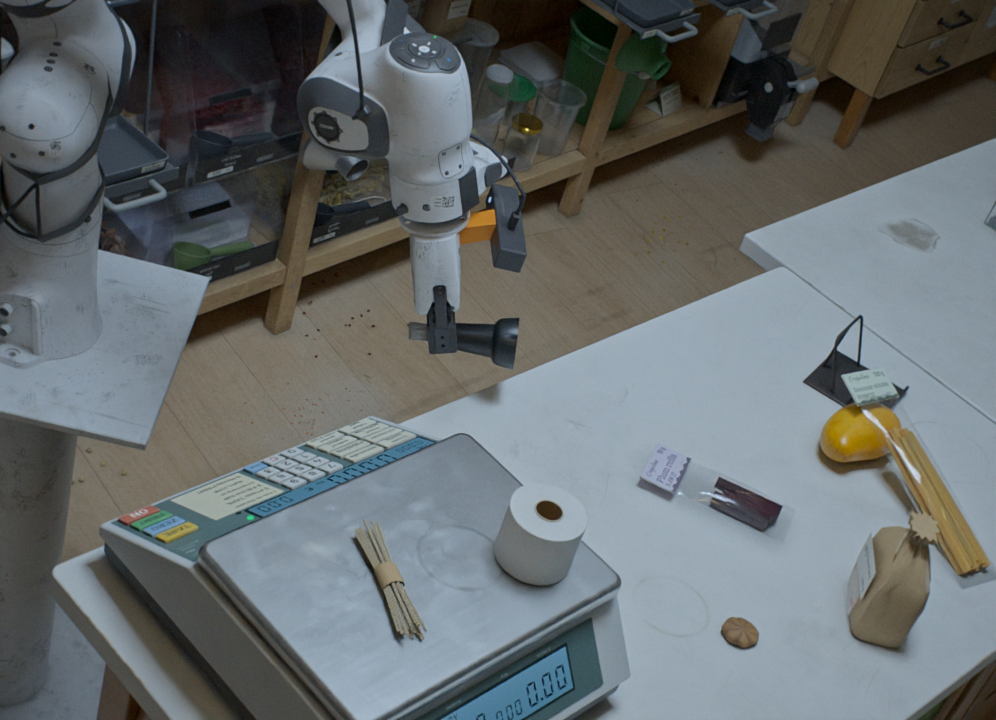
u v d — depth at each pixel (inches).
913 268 90.66
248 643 52.98
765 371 79.45
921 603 64.79
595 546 66.77
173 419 114.11
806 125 173.75
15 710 92.14
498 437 70.51
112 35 69.66
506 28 155.40
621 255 145.13
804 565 69.19
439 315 67.53
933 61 171.65
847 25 166.42
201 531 57.08
